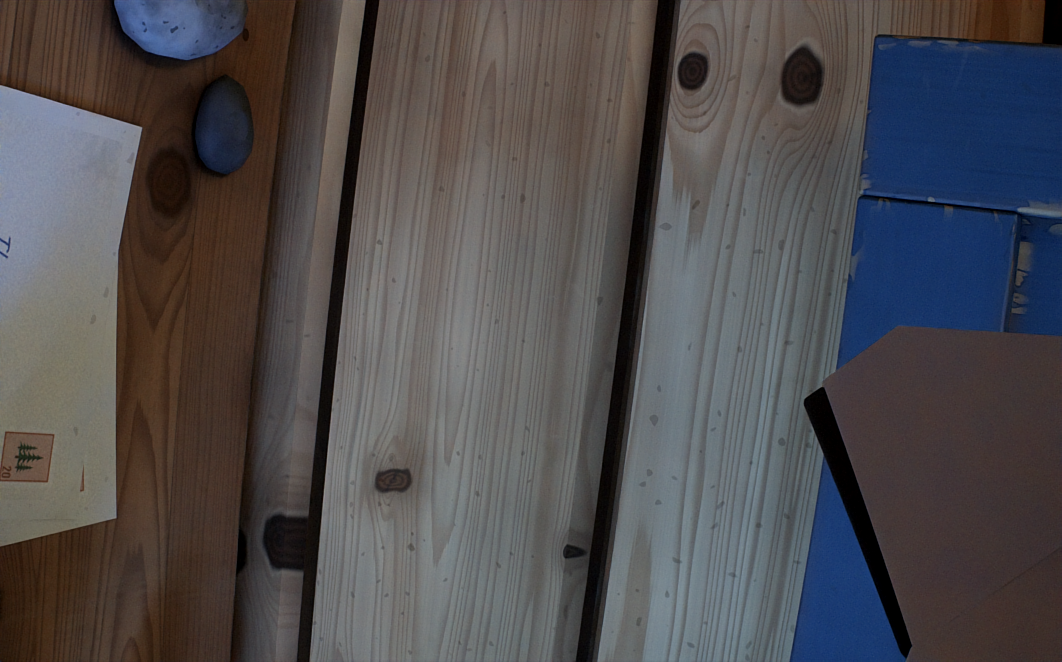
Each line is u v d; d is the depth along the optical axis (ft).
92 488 1.379
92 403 1.362
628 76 1.361
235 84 1.435
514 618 1.440
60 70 1.258
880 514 0.204
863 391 0.243
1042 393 0.195
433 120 1.509
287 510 1.645
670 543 1.323
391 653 1.547
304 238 1.626
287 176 1.645
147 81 1.369
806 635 0.920
